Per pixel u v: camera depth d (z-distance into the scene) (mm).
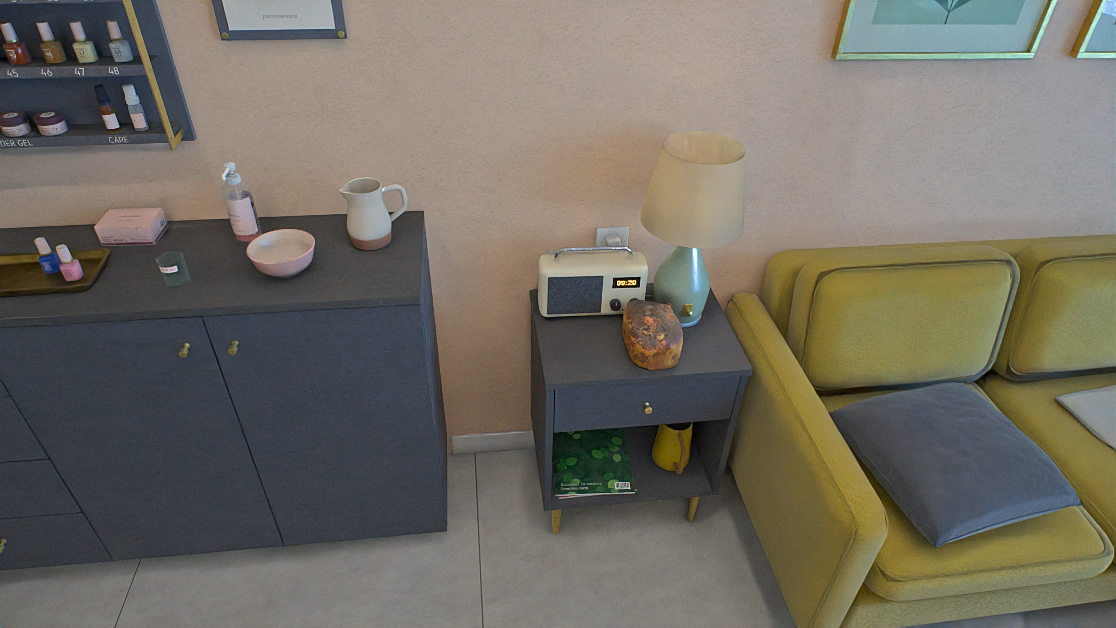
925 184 1800
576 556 1902
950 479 1415
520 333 1925
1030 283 1734
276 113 1474
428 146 1563
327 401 1524
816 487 1421
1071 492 1455
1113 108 1734
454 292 1813
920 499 1419
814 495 1430
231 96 1441
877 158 1734
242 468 1615
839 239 1872
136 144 1474
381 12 1381
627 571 1870
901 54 1551
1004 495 1407
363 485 1704
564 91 1528
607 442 1981
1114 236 1913
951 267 1692
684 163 1435
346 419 1563
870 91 1622
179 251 1486
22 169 1474
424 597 1794
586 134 1595
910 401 1579
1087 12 1571
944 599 1543
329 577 1831
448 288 1803
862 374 1736
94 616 1725
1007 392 1869
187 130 1455
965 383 1850
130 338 1358
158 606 1752
